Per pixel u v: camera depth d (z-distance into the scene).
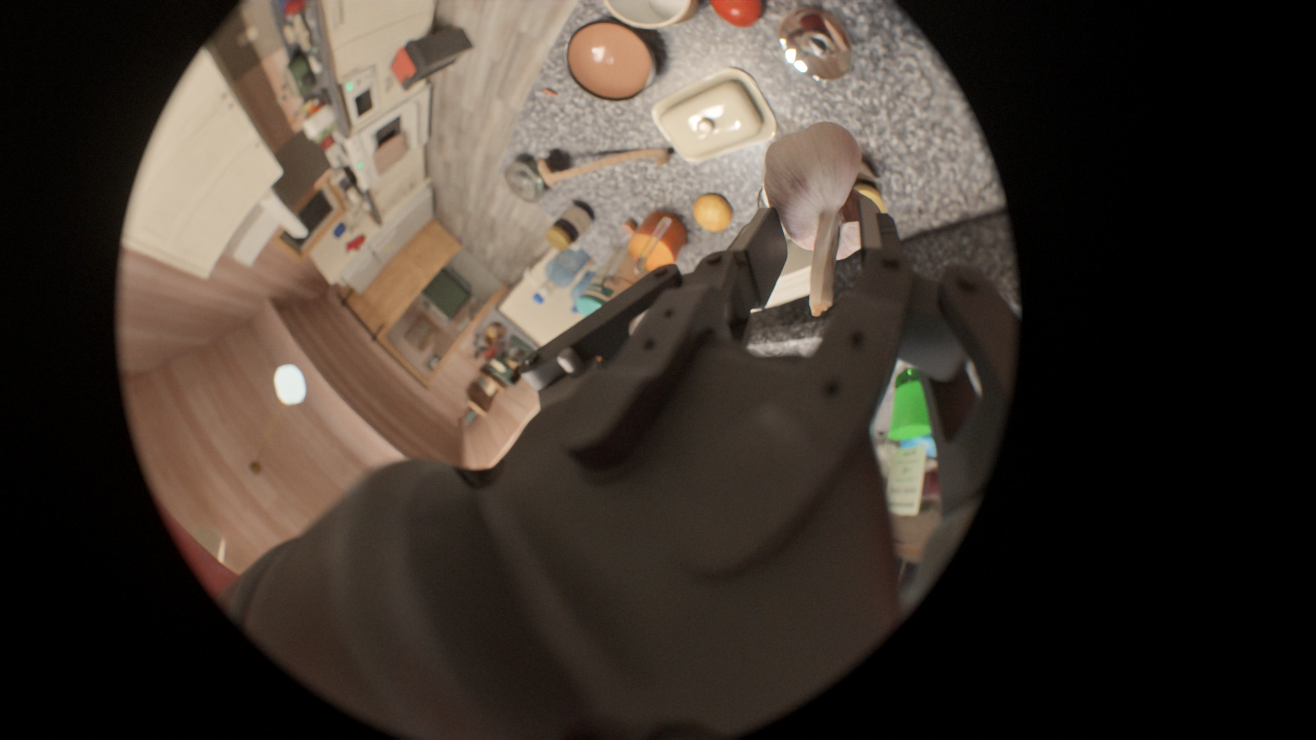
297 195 1.510
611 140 0.455
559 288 2.379
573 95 0.403
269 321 1.756
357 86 0.917
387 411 2.977
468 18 0.874
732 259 0.066
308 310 2.714
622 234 0.663
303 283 2.470
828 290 0.055
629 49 0.252
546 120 0.490
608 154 0.489
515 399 2.345
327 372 2.472
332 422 2.011
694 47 0.212
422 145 2.266
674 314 0.053
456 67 1.312
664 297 0.061
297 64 0.460
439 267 4.059
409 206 2.963
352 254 2.564
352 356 3.065
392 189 2.436
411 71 0.923
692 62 0.236
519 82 1.280
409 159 2.283
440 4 0.769
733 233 0.451
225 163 0.412
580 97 0.401
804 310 0.334
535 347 2.226
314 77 0.660
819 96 0.148
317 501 1.255
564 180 0.624
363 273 2.892
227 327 1.167
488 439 2.122
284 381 1.135
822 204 0.057
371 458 2.139
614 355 0.084
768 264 0.074
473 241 3.847
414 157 2.335
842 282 0.275
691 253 0.568
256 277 1.450
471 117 1.757
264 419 1.254
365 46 0.674
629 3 0.163
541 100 0.447
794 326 0.305
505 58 1.132
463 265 5.098
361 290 3.134
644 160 0.453
